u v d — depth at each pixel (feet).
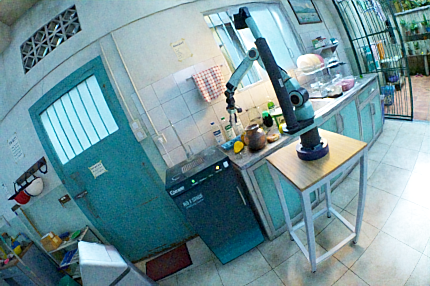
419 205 1.902
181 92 4.471
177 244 5.246
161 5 3.843
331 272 2.298
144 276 3.007
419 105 4.472
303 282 2.450
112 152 4.235
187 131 4.695
